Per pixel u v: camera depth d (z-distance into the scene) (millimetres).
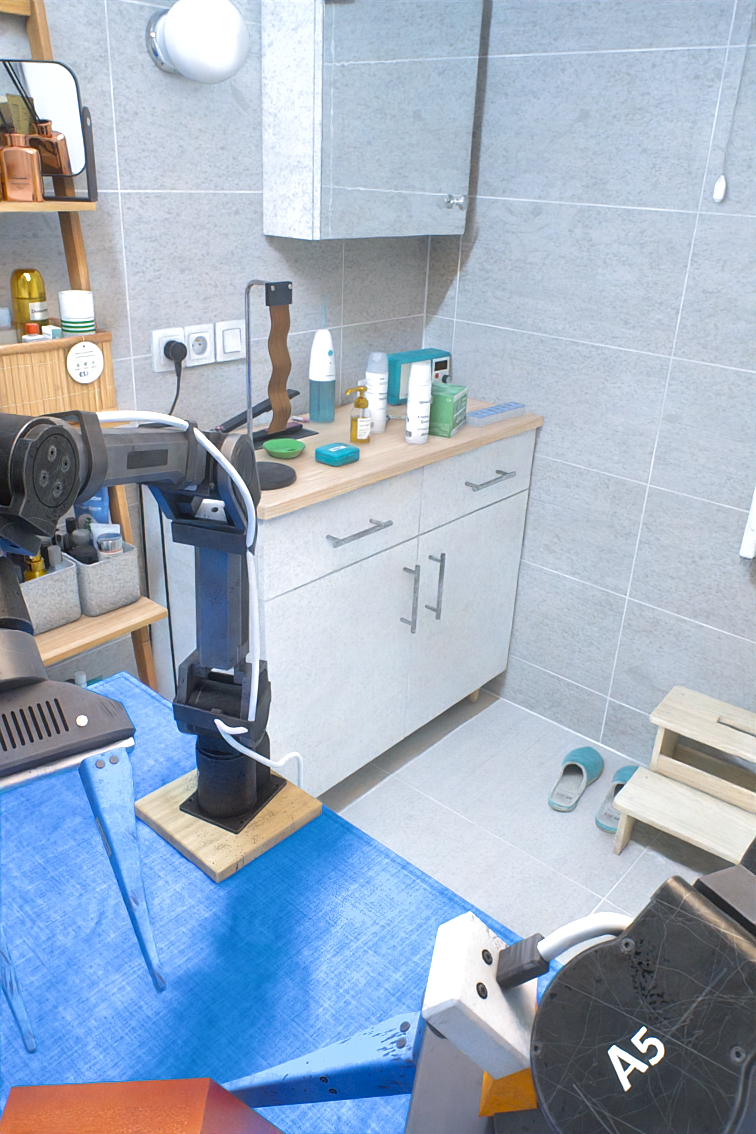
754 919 241
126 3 1457
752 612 1970
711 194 1759
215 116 1656
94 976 777
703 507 1972
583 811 2119
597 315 2001
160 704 1168
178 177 1638
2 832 936
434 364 2227
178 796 976
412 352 2226
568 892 1877
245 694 873
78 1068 697
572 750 2266
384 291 2175
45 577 1411
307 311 1998
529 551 2332
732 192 1732
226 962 797
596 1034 232
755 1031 213
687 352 1889
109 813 448
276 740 1778
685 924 236
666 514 2037
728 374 1846
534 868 1939
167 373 1760
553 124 1932
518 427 2089
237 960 799
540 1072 234
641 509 2076
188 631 1824
